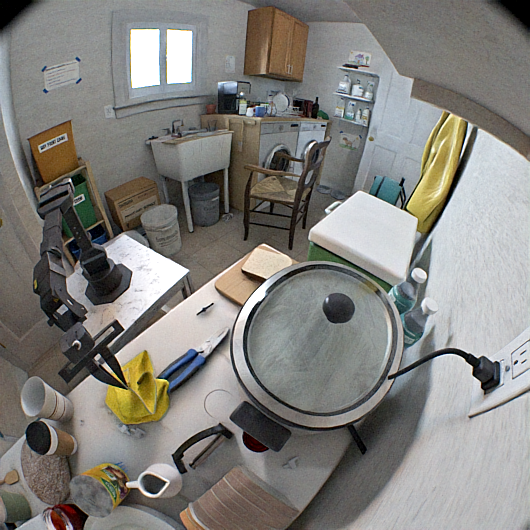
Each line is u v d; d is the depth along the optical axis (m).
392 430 0.279
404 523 0.092
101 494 0.147
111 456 0.255
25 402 0.200
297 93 2.293
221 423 0.328
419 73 0.166
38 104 0.585
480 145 0.423
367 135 2.029
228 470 0.282
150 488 0.215
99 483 0.156
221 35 1.224
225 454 0.303
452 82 0.135
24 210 0.591
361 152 2.344
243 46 1.476
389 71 1.351
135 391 0.346
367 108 1.865
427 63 0.120
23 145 0.674
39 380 0.242
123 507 0.169
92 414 0.302
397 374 0.223
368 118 1.943
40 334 0.905
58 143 0.732
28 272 0.732
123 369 0.378
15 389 0.612
